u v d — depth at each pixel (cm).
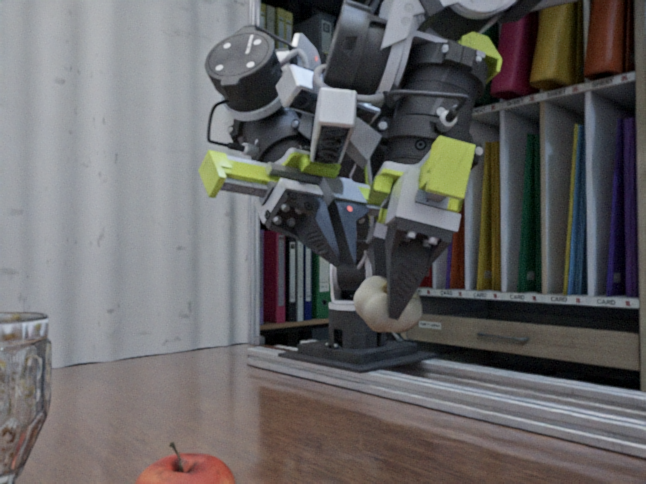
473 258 213.2
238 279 126.6
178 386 83.8
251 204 125.5
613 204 173.9
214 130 122.7
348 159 80.8
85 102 103.9
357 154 40.5
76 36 102.5
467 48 38.5
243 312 126.9
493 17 41.3
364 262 87.0
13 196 93.9
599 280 180.2
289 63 49.8
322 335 248.2
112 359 104.7
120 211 106.9
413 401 73.3
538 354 190.0
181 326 115.4
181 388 82.5
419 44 40.9
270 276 192.3
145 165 111.4
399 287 36.5
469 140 39.4
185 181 116.8
